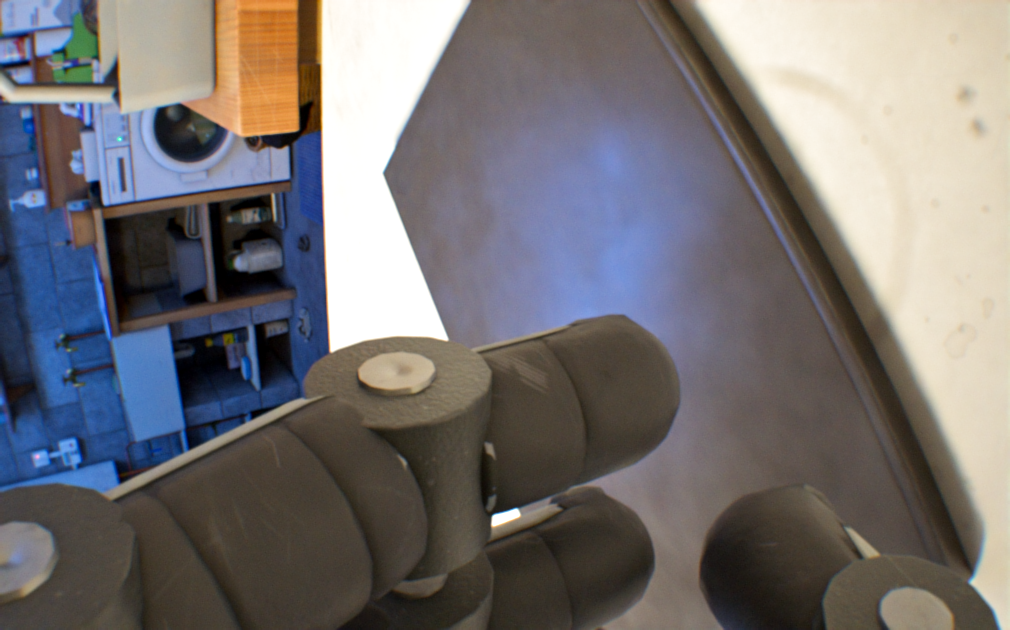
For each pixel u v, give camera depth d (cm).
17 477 337.9
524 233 24.6
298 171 304.4
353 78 36.6
